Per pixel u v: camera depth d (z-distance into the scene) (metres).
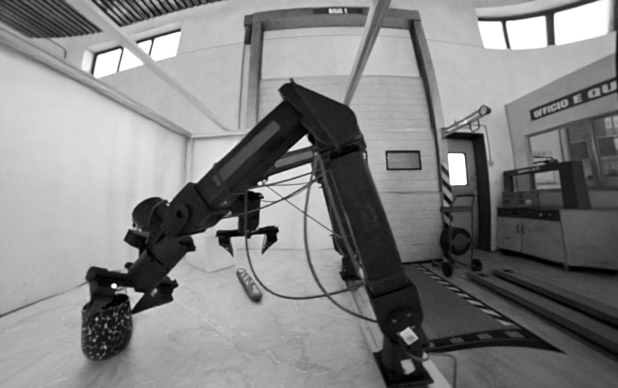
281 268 0.754
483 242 2.732
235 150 0.259
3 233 0.350
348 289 0.231
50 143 0.410
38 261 0.385
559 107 1.979
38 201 0.389
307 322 0.395
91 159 0.531
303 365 0.269
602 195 1.731
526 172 2.170
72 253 0.447
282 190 1.101
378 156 2.723
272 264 0.804
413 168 2.667
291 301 0.491
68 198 0.446
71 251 0.444
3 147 0.351
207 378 0.231
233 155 0.259
